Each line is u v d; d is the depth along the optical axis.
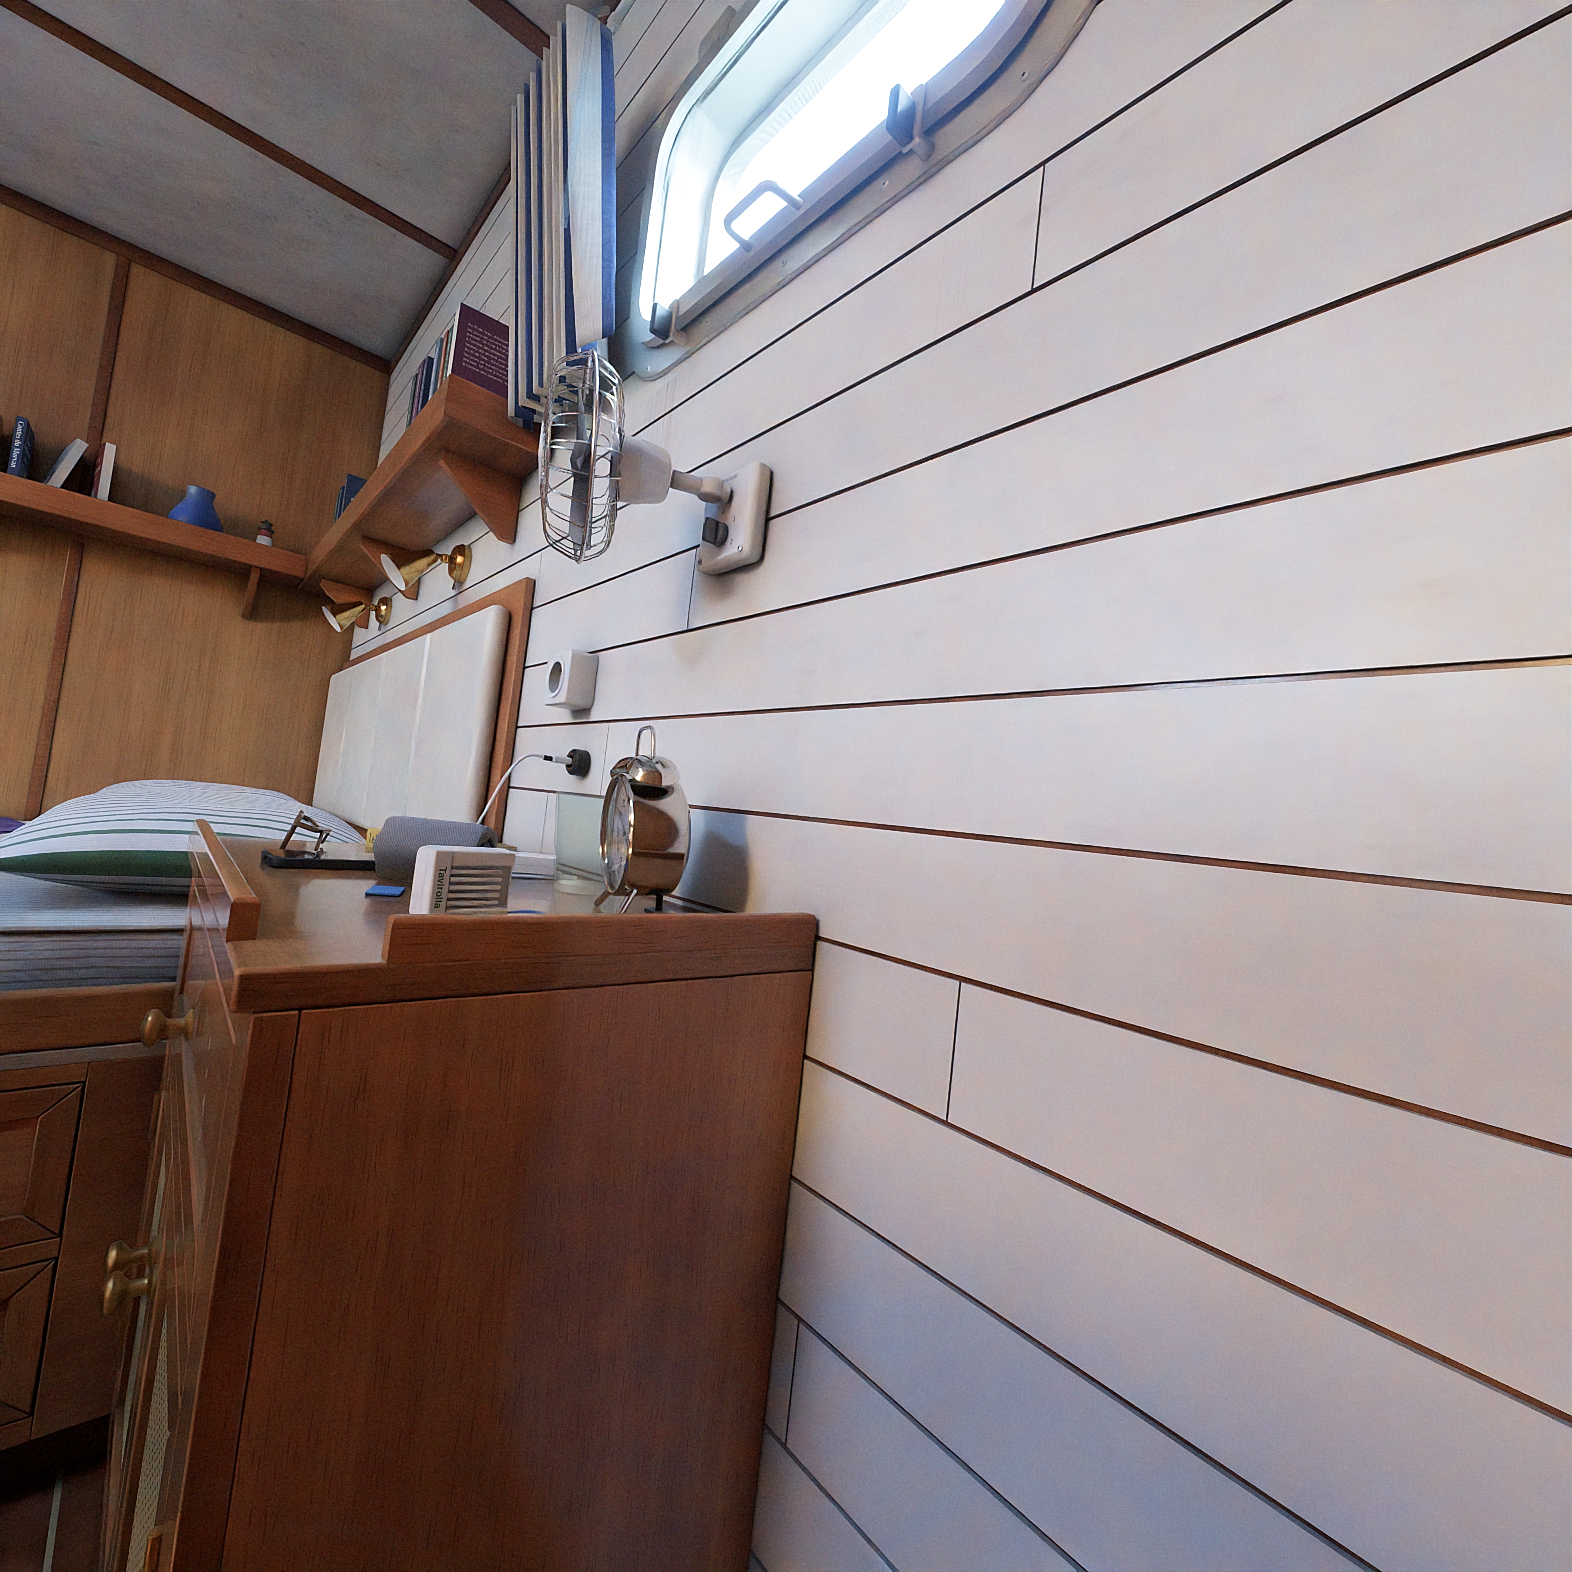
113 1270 0.532
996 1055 0.416
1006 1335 0.392
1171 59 0.407
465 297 1.568
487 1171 0.379
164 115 1.394
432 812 1.142
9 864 0.772
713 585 0.697
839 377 0.592
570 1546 0.419
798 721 0.580
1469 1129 0.269
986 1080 0.419
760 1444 0.515
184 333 1.832
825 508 0.586
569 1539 0.418
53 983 0.758
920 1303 0.434
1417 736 0.293
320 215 1.602
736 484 0.647
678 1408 0.466
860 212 0.588
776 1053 0.511
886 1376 0.446
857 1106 0.488
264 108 1.355
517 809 1.003
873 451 0.552
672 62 0.908
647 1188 0.445
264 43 1.232
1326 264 0.337
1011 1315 0.391
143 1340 0.544
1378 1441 0.277
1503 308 0.288
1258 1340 0.309
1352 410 0.323
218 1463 0.308
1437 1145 0.275
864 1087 0.487
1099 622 0.400
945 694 0.473
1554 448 0.273
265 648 1.966
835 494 0.584
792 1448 0.496
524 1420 0.397
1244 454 0.354
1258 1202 0.315
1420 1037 0.282
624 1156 0.433
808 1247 0.506
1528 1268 0.254
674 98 0.840
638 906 0.624
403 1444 0.356
